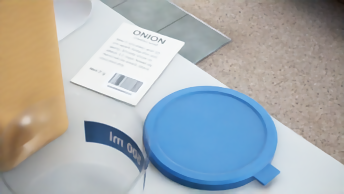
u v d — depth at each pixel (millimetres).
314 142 1828
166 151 582
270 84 1997
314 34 2179
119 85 652
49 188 560
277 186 567
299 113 1909
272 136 595
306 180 573
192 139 593
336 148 1813
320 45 2138
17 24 495
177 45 699
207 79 665
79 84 652
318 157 592
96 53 687
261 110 619
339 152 1803
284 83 2002
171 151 582
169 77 666
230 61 2071
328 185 569
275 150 586
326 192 564
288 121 1885
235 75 2023
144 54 687
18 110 544
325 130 1862
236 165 572
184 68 676
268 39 2155
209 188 560
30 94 545
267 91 1974
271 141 590
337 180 573
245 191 563
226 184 558
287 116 1899
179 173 561
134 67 672
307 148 600
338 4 2305
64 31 713
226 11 2262
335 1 2318
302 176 576
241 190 563
